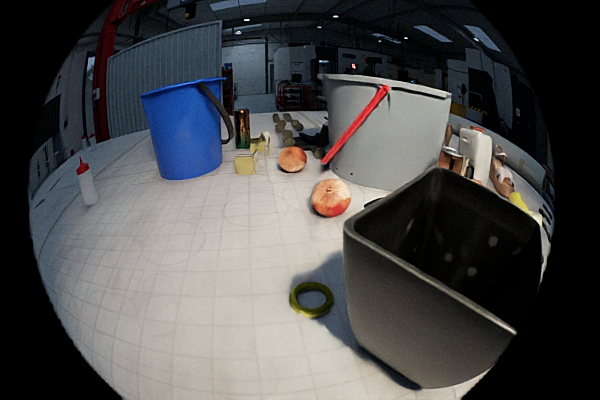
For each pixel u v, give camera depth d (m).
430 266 0.256
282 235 0.399
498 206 0.173
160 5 3.652
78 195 0.538
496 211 0.176
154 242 0.369
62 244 0.305
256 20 9.093
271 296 0.284
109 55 2.014
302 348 0.214
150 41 2.103
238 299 0.277
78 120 2.539
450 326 0.083
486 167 0.494
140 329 0.205
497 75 2.662
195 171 0.612
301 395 0.158
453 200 0.226
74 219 0.407
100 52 1.795
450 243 0.233
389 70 9.807
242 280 0.308
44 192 0.584
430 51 10.635
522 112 2.195
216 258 0.345
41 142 0.794
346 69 8.085
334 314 0.256
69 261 0.268
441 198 0.240
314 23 11.439
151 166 0.724
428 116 0.408
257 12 8.262
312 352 0.209
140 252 0.341
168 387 0.140
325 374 0.181
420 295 0.099
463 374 0.071
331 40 13.439
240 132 0.783
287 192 0.535
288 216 0.450
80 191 0.567
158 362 0.169
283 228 0.417
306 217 0.446
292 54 6.830
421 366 0.116
